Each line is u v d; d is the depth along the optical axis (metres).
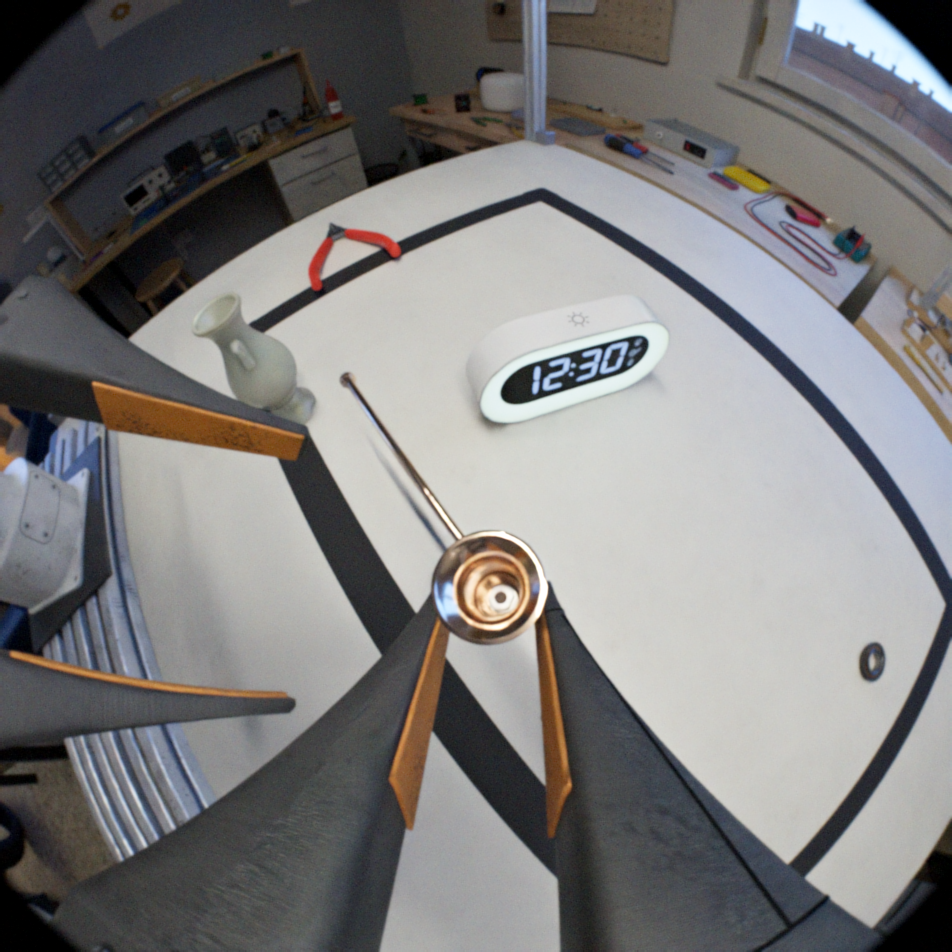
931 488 0.230
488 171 0.498
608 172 0.485
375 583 0.253
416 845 0.177
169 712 0.055
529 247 0.392
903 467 0.245
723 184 0.570
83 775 0.152
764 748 0.178
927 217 0.300
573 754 0.051
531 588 0.090
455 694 0.220
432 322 0.349
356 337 0.351
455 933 0.143
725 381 0.299
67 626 0.208
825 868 0.113
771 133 0.516
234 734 0.211
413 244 0.412
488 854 0.172
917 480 0.237
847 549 0.225
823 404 0.282
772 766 0.171
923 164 0.231
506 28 0.783
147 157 0.977
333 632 0.241
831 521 0.237
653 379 0.304
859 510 0.236
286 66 1.017
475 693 0.220
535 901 0.153
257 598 0.254
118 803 0.146
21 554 0.167
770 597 0.222
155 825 0.146
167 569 0.268
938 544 0.206
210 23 0.594
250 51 0.844
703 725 0.194
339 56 1.103
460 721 0.213
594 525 0.258
